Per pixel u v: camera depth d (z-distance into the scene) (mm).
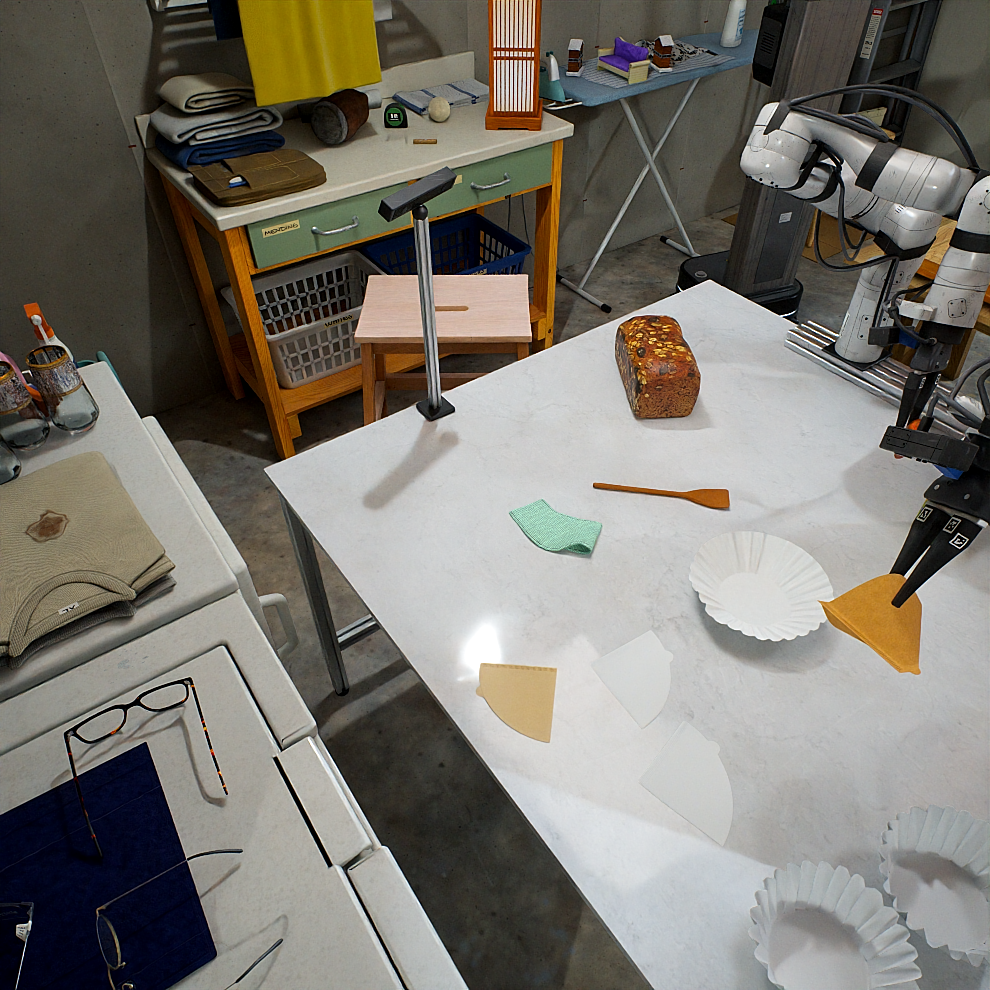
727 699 1106
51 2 2042
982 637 1181
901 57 4105
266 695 963
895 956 842
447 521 1367
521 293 2200
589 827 976
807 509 1382
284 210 2086
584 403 1615
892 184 1132
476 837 1736
